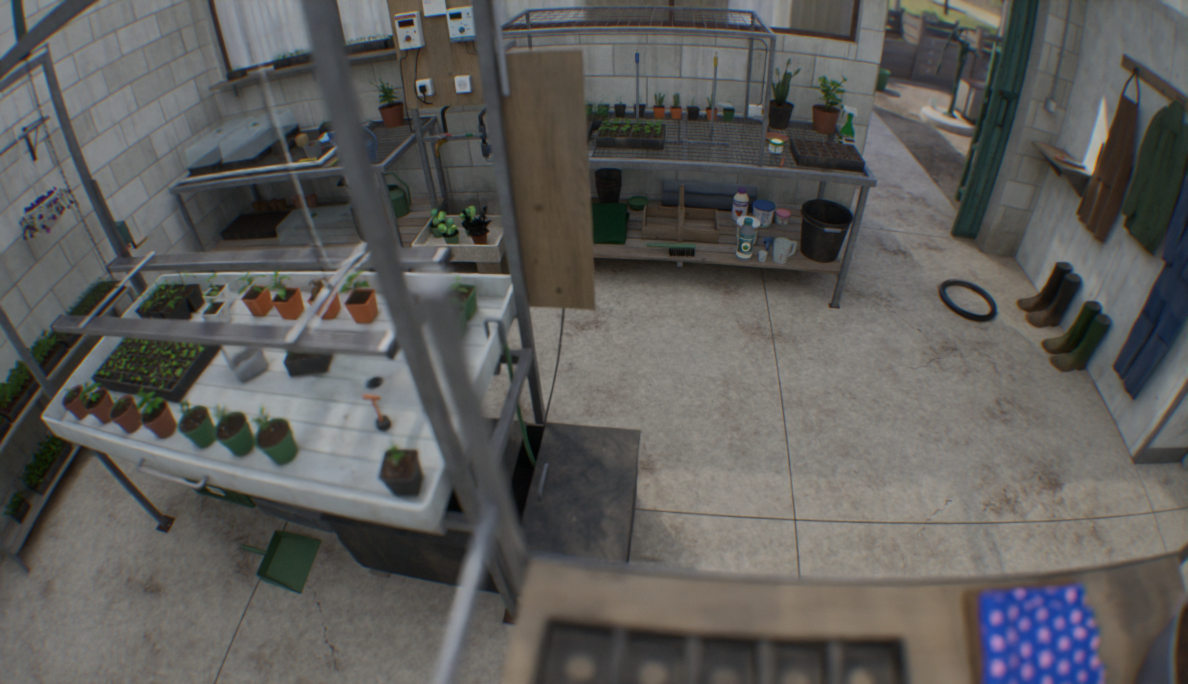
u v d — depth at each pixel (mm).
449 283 440
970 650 597
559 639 688
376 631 1754
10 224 1848
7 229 1832
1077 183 2385
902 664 583
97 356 1643
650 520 2054
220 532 2043
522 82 1201
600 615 714
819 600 700
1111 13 1698
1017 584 654
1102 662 521
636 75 2760
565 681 645
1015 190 2946
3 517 1831
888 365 2574
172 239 3213
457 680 1629
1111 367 2198
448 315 444
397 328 892
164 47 2737
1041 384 2390
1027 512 1872
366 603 1833
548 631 683
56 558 1857
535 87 1206
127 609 1727
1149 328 1802
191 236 3400
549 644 683
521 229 1491
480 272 3137
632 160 2550
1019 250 3208
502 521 666
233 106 3414
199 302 1885
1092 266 2375
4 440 1706
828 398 2443
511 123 1278
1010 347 2612
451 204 3826
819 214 2922
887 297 2978
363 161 690
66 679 1416
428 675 1640
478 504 1298
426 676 1637
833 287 3064
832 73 2772
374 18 3004
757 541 1952
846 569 1826
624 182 3520
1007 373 2470
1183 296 1516
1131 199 1867
